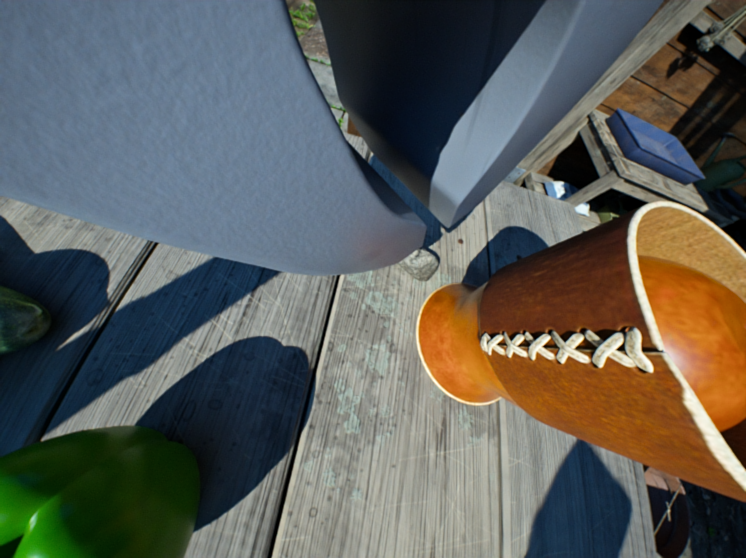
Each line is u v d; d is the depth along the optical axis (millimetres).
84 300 125
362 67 53
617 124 877
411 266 159
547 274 71
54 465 56
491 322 89
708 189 894
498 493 128
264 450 116
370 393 137
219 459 110
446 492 123
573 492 135
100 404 109
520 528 122
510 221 224
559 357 58
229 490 106
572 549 122
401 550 109
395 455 126
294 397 128
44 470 54
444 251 192
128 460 68
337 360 141
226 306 141
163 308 133
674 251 75
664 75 818
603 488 139
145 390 115
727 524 848
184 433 112
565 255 68
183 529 71
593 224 1246
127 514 57
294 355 137
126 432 80
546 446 144
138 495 62
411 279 175
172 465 78
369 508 114
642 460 51
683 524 484
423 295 171
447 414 141
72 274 129
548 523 126
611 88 848
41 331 107
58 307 121
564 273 64
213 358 128
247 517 103
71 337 117
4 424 96
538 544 120
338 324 150
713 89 804
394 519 114
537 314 69
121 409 110
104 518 53
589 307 54
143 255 144
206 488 105
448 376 138
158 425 111
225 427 116
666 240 74
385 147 67
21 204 138
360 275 168
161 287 137
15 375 104
